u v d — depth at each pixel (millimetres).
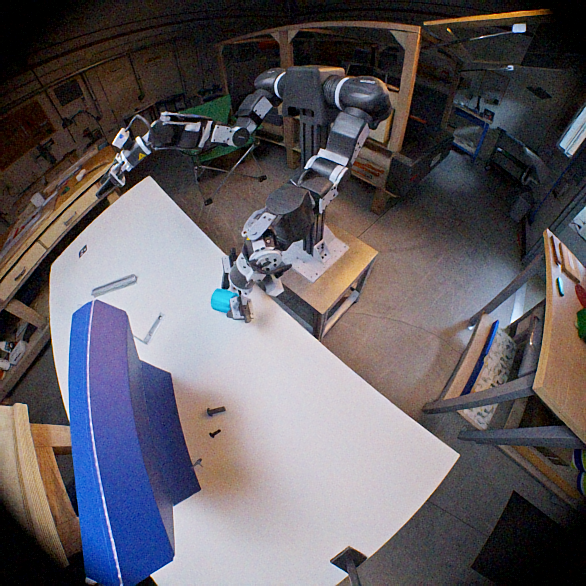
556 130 1273
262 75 441
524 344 1016
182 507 279
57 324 505
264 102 477
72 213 921
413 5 1379
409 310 1384
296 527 275
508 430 559
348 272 970
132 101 2360
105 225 769
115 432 131
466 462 812
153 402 336
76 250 705
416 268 1549
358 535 254
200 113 1577
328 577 191
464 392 873
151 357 479
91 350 155
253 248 359
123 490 97
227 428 405
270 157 2364
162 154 2807
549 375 291
